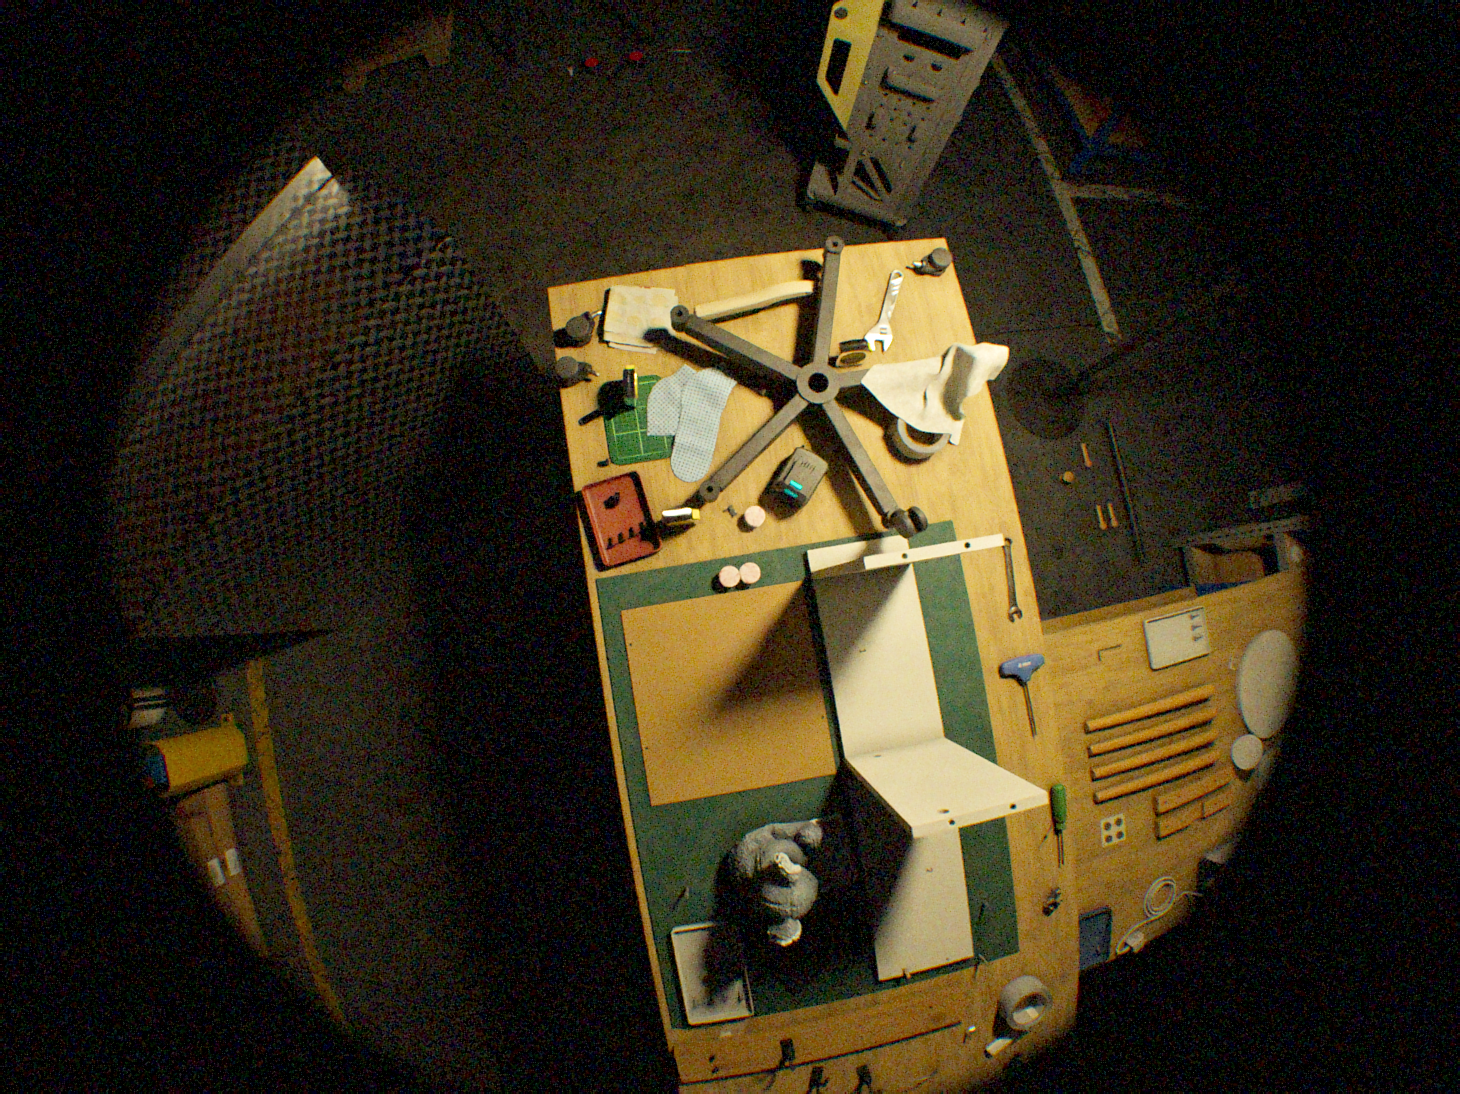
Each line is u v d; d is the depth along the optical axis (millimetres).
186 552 1036
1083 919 1188
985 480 1071
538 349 1976
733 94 2116
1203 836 1213
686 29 2160
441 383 1455
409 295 1143
